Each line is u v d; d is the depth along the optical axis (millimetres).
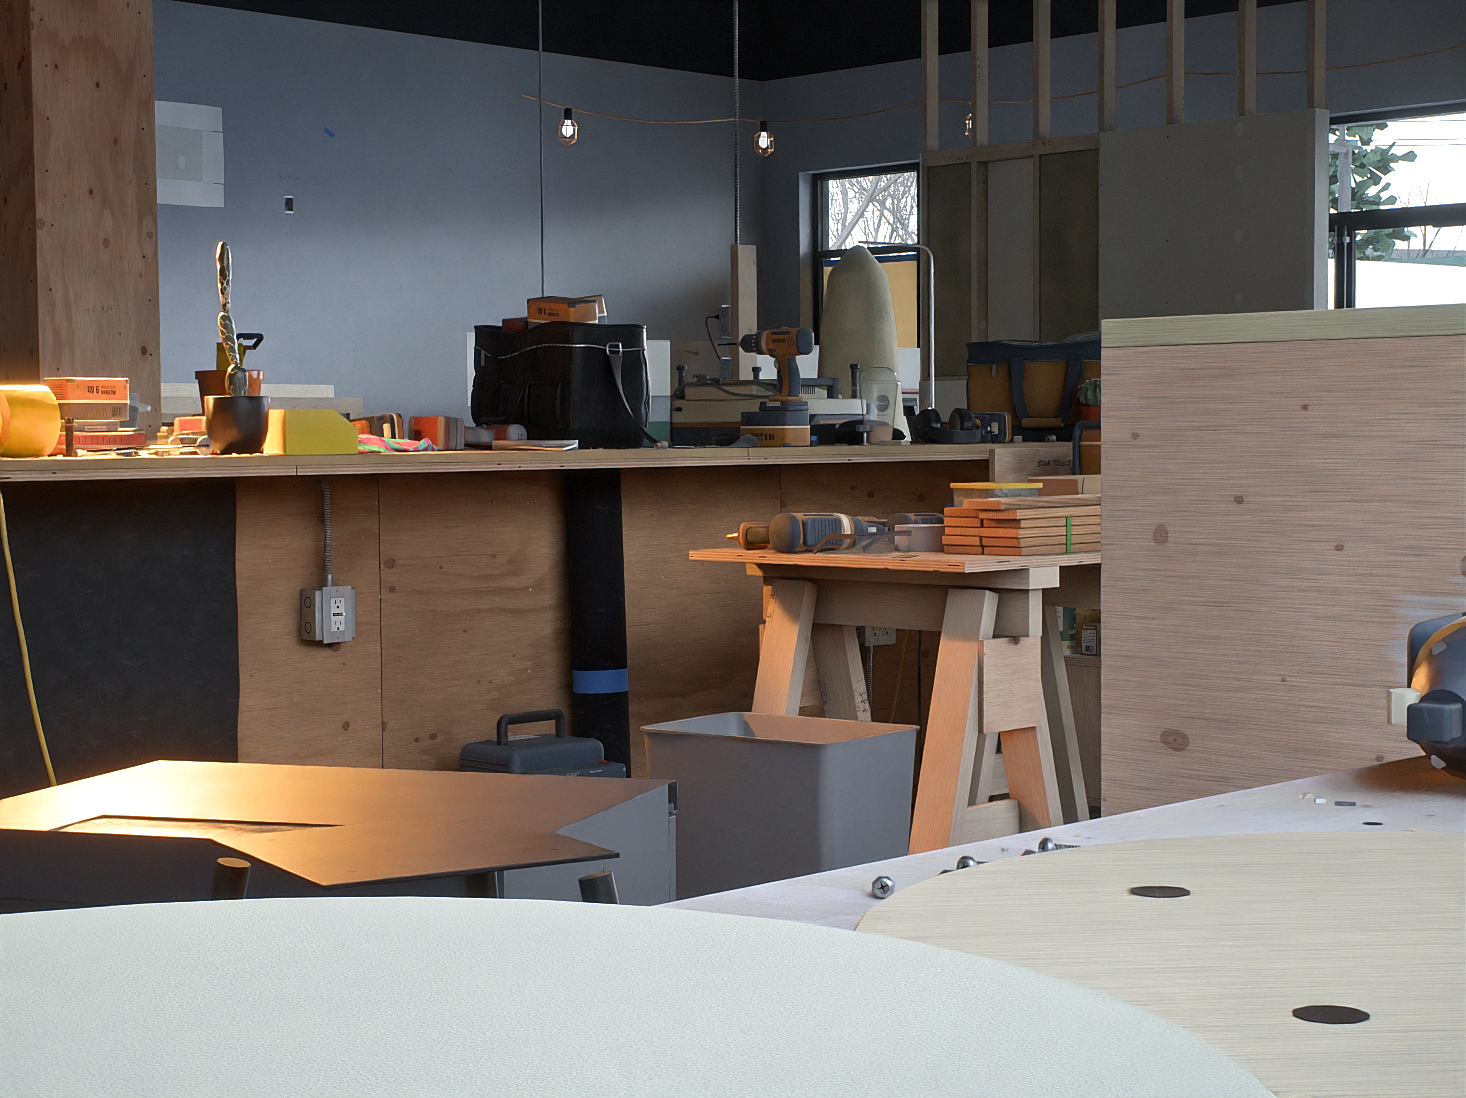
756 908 797
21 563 4568
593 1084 399
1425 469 1562
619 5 15770
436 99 14750
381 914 540
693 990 465
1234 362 1658
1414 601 1571
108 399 4724
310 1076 406
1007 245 12765
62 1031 438
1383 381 1580
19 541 4563
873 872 860
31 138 6567
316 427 4607
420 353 14721
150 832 2232
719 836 4146
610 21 15720
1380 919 686
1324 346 1609
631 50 15856
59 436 4451
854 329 9015
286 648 4999
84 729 4673
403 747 5217
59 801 2409
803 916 784
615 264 15814
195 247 13598
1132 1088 395
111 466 4237
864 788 4085
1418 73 13269
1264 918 688
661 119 16062
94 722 4686
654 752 4213
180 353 13550
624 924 527
